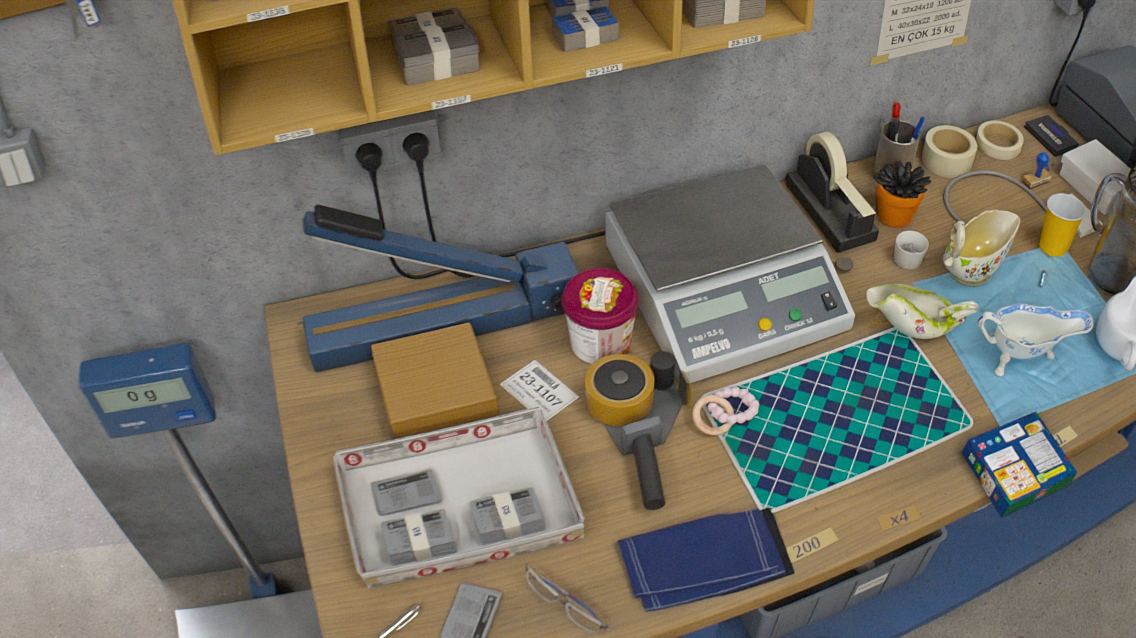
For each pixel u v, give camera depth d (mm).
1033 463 1216
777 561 1147
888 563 1609
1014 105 1974
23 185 1248
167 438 1496
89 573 1830
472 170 1543
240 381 1609
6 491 1982
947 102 1880
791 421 1348
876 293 1478
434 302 1482
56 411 1491
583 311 1395
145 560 1803
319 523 1189
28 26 1134
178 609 1797
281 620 1745
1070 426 1304
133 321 1454
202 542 1827
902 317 1439
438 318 1458
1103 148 1791
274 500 1822
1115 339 1374
